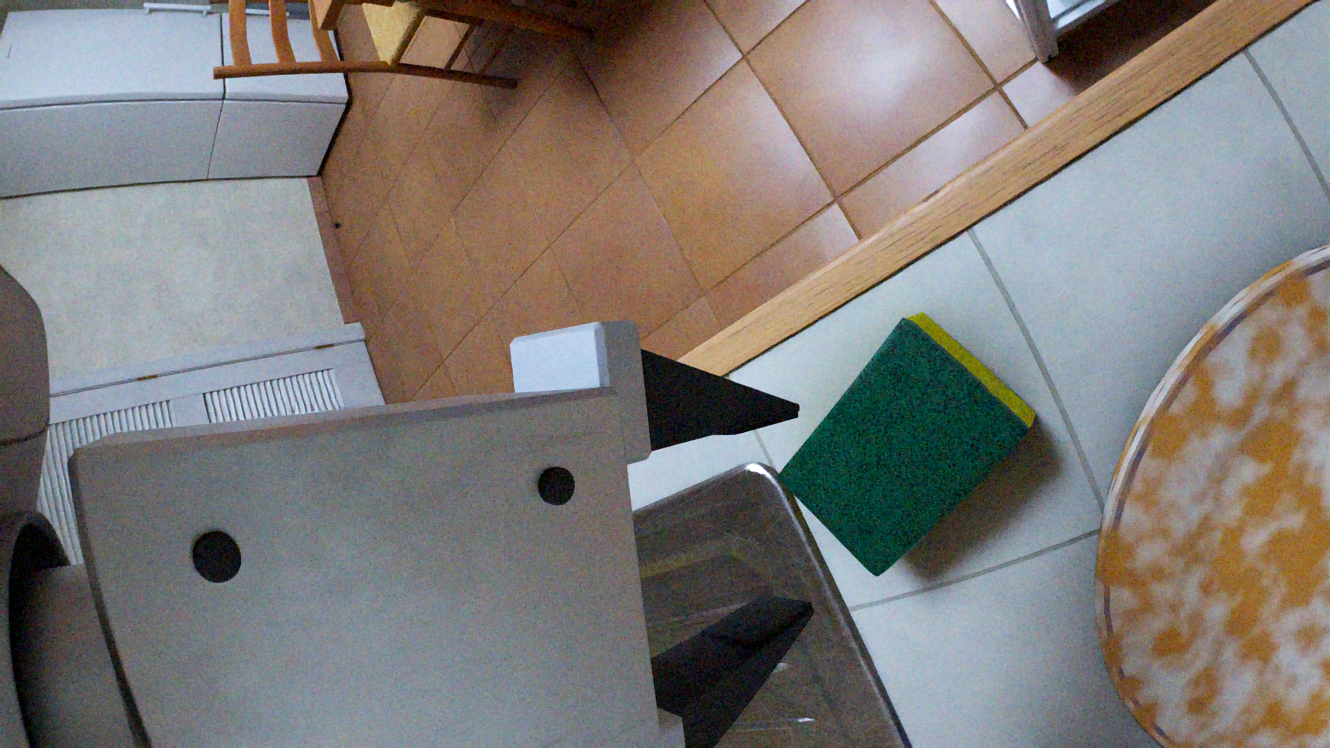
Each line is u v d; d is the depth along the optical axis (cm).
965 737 26.4
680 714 12.7
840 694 31.0
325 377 251.4
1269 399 14.8
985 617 25.4
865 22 107.4
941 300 25.2
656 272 151.8
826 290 28.5
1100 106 19.1
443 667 7.5
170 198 223.3
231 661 5.4
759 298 134.4
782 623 16.5
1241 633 16.0
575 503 9.5
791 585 32.2
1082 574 22.2
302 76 233.2
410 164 223.1
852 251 27.4
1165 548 17.6
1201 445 16.4
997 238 23.2
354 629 6.7
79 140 166.7
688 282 146.1
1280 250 15.3
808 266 125.6
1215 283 17.4
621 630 9.9
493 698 7.9
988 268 23.6
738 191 133.3
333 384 253.1
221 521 5.7
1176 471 17.1
